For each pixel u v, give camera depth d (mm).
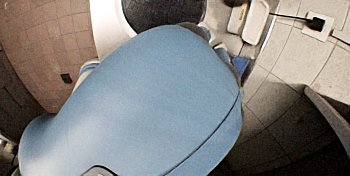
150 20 156
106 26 170
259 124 295
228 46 327
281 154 170
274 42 217
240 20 209
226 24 261
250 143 322
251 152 306
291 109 173
